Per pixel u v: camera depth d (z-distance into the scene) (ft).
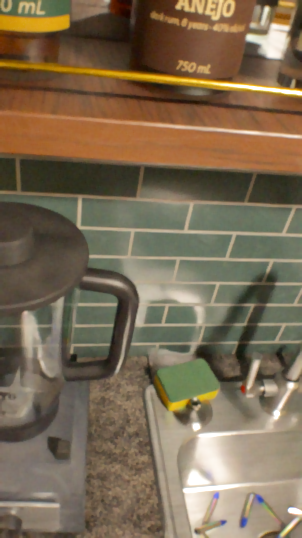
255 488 2.750
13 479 1.625
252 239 2.203
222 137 1.080
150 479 2.145
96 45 1.447
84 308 2.364
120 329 1.471
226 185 1.975
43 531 1.840
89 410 2.288
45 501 1.691
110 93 1.134
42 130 1.009
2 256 1.176
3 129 0.995
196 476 2.623
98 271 1.344
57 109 1.013
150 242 2.128
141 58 1.137
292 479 2.821
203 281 2.350
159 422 2.375
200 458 2.502
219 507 2.633
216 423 2.418
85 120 1.008
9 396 1.397
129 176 1.880
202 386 2.457
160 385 2.461
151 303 2.408
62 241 1.310
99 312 2.400
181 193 1.970
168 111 1.098
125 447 2.251
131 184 1.906
